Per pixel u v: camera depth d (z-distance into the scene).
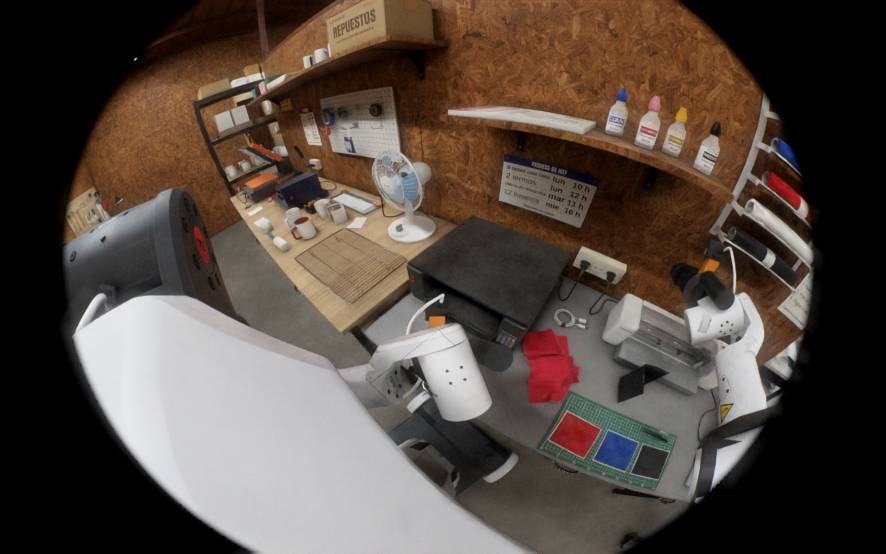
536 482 0.732
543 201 0.700
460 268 0.636
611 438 0.380
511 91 0.530
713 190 0.215
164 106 1.171
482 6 0.366
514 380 0.553
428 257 0.675
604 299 0.728
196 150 1.870
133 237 0.062
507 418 0.476
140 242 0.065
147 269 0.068
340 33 0.445
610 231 0.609
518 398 0.513
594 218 0.622
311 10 1.508
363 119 0.930
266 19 1.298
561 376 0.511
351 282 0.760
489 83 0.548
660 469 0.257
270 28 1.536
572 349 0.602
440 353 0.236
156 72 0.762
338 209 1.036
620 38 0.257
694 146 0.310
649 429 0.365
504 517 0.596
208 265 0.121
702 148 0.230
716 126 0.183
